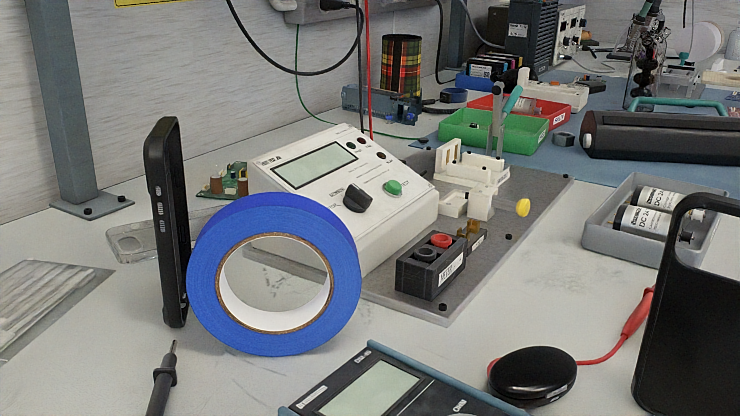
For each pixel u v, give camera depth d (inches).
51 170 28.60
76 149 26.74
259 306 20.50
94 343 18.39
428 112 44.64
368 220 22.14
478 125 39.59
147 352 18.07
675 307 14.94
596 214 25.76
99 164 30.75
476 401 14.08
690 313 14.75
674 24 78.29
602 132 34.79
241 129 39.17
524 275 22.93
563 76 58.60
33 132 27.44
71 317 19.61
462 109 41.30
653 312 15.31
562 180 31.33
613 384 17.31
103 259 23.18
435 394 14.26
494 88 30.73
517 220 26.58
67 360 17.63
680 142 34.52
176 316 18.61
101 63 29.57
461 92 49.21
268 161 22.46
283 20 40.28
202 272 16.69
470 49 68.61
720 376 14.73
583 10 67.53
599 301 21.38
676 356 15.28
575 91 45.99
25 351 17.95
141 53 31.40
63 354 17.87
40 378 16.88
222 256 16.56
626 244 23.92
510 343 18.97
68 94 25.84
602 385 17.26
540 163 34.69
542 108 44.24
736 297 13.98
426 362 17.99
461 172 30.21
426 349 18.57
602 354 18.58
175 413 15.78
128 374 17.14
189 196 29.06
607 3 81.52
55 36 24.79
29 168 27.66
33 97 27.08
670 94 50.08
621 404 16.56
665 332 15.29
